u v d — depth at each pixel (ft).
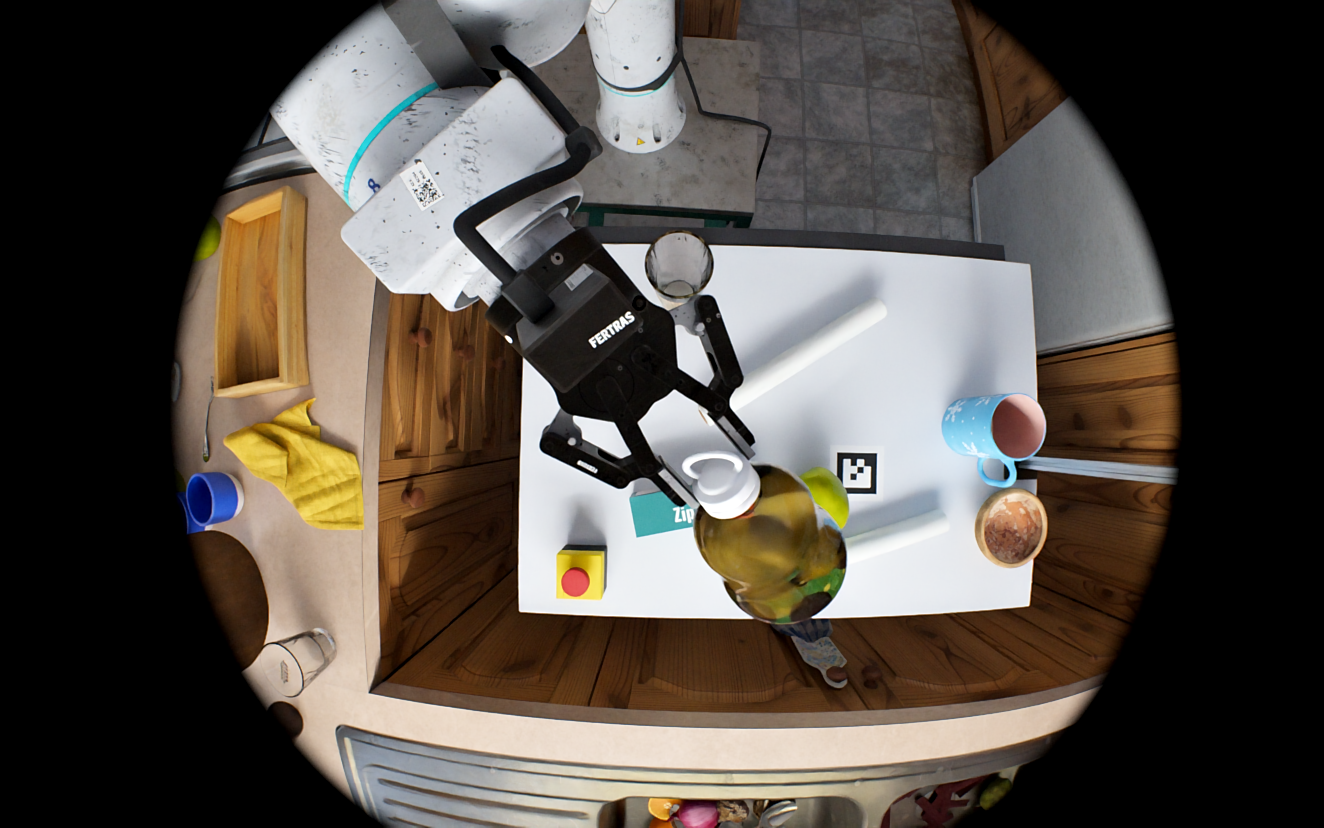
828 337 2.169
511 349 4.059
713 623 3.225
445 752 1.915
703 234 2.326
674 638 2.965
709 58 2.453
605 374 0.813
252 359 1.966
